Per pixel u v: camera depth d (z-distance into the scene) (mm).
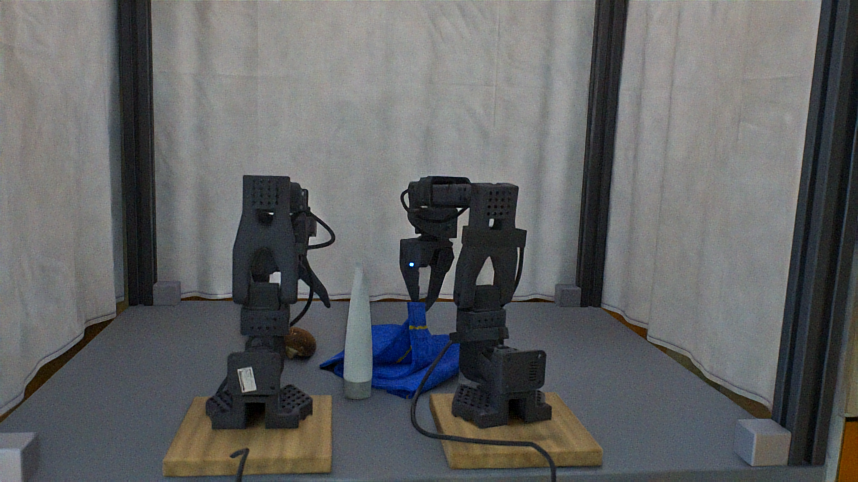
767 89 874
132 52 1179
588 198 1313
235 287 779
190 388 875
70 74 989
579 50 1319
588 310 1325
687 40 1058
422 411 832
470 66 1302
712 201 988
